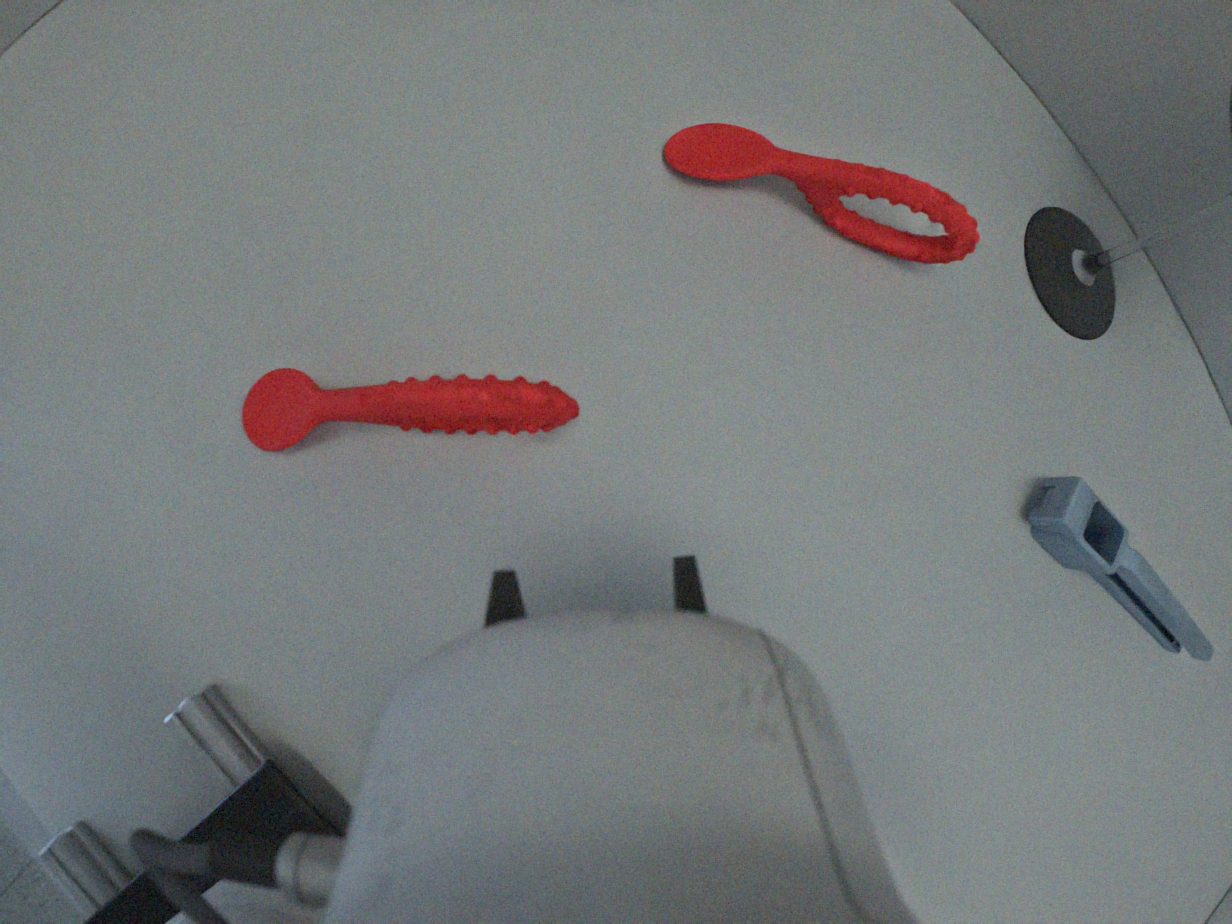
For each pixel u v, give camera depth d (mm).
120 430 190
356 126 208
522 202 215
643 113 223
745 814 53
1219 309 235
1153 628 239
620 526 215
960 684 231
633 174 221
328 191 206
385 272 208
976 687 232
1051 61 230
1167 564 252
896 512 229
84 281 189
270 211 202
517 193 215
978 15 245
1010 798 233
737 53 230
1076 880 239
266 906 159
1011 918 233
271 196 202
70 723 180
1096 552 208
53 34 186
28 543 181
